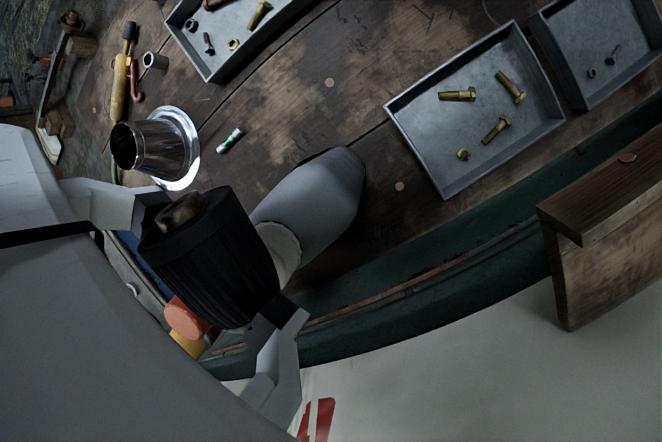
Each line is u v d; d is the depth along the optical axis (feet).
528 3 0.588
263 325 0.240
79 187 0.214
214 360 1.449
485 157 0.905
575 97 0.643
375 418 0.424
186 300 0.256
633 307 0.223
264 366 0.218
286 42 0.917
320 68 0.930
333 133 1.036
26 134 0.182
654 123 0.446
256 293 0.283
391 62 0.857
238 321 0.281
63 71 4.400
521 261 0.634
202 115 1.132
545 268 0.544
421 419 0.364
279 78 0.983
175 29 0.898
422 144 0.957
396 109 0.925
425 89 0.862
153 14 0.934
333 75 0.932
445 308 0.716
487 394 0.323
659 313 0.179
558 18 0.563
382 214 1.136
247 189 1.245
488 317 0.460
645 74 0.495
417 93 0.877
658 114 0.445
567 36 0.582
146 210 0.273
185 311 0.725
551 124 0.709
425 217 1.091
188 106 1.127
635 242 0.205
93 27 3.714
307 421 0.512
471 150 0.911
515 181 0.914
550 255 0.284
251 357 1.219
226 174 1.238
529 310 0.394
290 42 0.905
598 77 0.598
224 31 0.921
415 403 0.403
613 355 0.206
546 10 0.568
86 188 0.220
